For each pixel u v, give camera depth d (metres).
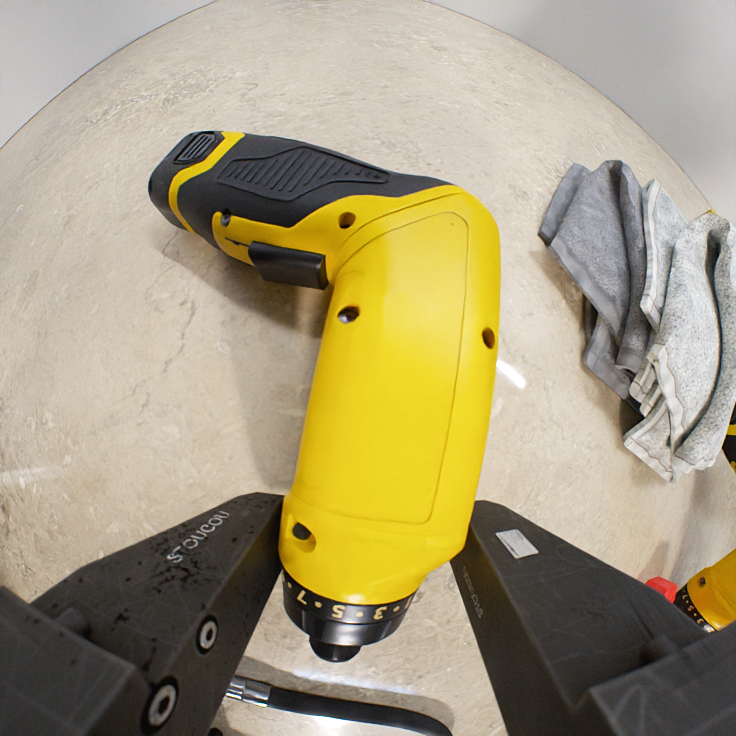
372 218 0.073
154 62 0.136
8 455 0.078
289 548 0.063
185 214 0.084
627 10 0.115
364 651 0.092
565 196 0.142
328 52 0.152
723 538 0.131
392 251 0.071
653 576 0.114
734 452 0.104
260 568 0.060
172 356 0.104
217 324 0.109
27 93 0.094
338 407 0.065
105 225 0.108
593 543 0.113
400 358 0.066
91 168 0.111
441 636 0.097
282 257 0.083
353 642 0.054
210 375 0.105
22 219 0.099
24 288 0.094
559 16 0.162
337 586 0.055
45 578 0.070
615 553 0.114
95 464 0.090
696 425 0.094
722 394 0.077
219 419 0.103
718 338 0.082
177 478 0.097
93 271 0.103
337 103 0.138
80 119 0.117
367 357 0.066
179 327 0.106
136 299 0.105
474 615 0.052
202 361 0.106
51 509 0.080
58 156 0.109
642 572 0.114
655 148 0.219
